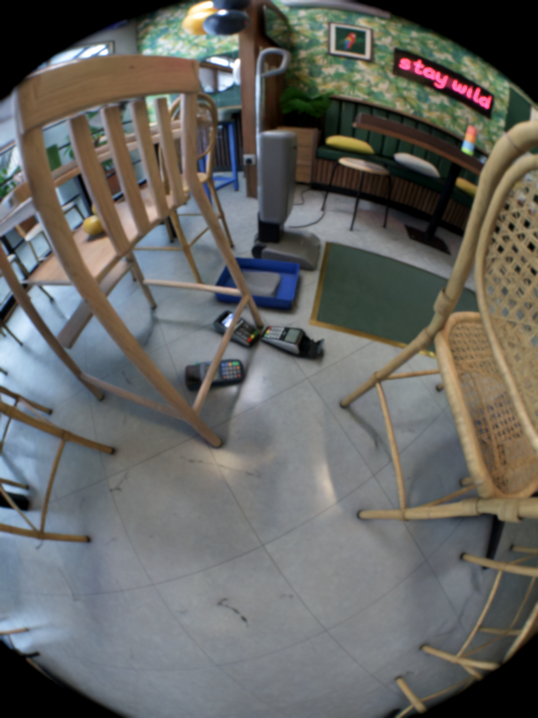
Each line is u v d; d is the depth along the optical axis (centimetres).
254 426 72.6
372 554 51.1
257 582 48.6
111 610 36.5
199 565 50.8
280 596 46.0
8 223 12.8
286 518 58.7
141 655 26.3
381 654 27.5
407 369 81.6
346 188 163.2
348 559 51.1
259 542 55.1
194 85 17.1
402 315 94.6
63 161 182.0
